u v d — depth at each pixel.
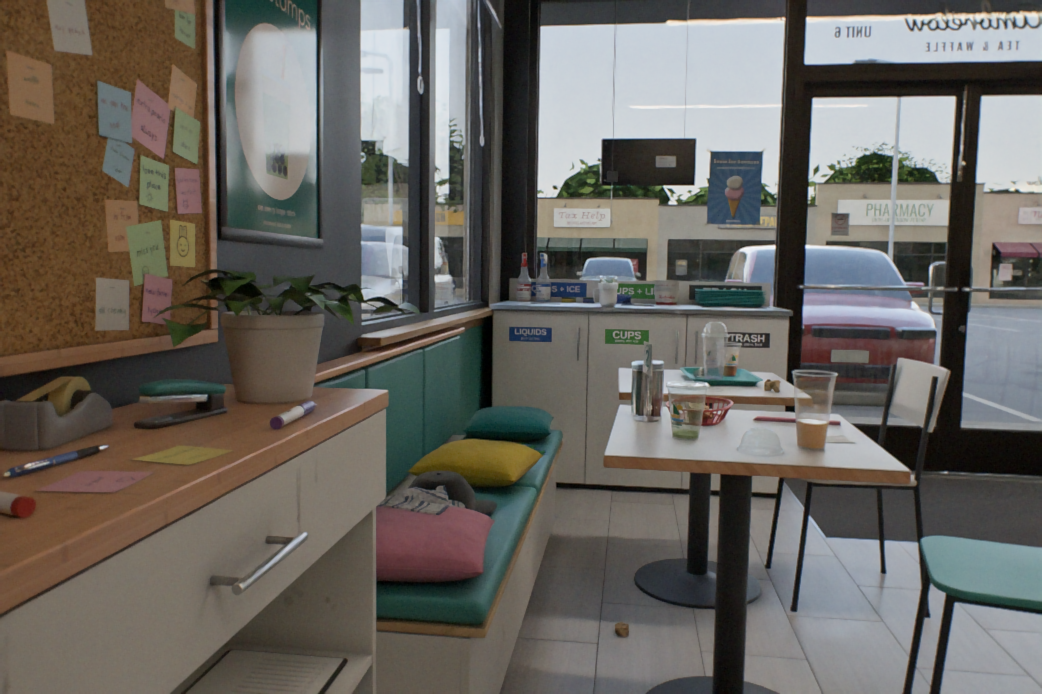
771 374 3.043
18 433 0.903
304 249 1.893
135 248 1.228
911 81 4.384
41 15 1.023
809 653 2.357
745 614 1.923
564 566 3.025
